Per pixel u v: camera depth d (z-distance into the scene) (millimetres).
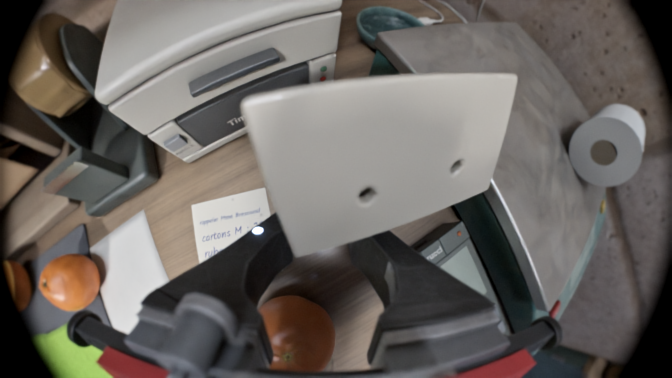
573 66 201
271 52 110
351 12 260
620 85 143
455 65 150
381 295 84
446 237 147
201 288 54
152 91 87
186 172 168
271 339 97
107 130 145
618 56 129
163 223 152
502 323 126
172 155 171
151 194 158
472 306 52
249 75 123
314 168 53
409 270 71
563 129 155
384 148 57
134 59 72
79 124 125
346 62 225
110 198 131
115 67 70
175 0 88
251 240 84
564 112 166
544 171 132
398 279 66
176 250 148
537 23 218
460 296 56
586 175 128
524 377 509
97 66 111
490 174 81
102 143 141
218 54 95
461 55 157
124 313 121
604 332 225
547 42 221
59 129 99
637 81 117
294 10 95
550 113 158
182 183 165
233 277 61
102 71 68
